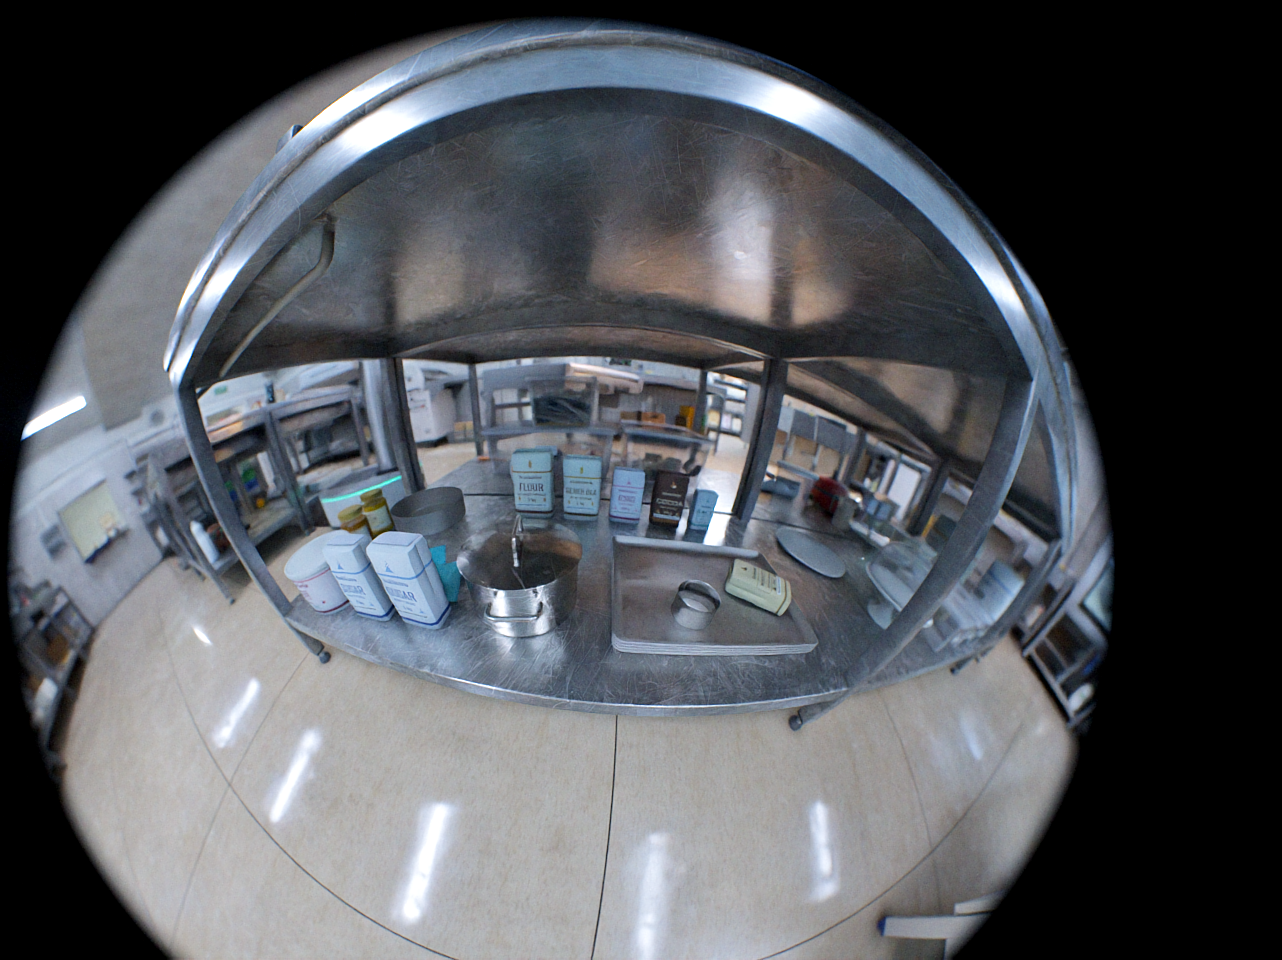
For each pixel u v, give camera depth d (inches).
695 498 25.65
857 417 30.29
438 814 11.96
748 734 15.88
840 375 14.75
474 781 14.38
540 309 19.07
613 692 12.96
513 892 8.06
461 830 11.29
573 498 27.21
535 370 52.86
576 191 3.48
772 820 9.60
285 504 45.26
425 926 4.89
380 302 10.85
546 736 17.60
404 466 32.21
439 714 18.49
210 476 7.34
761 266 5.67
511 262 9.68
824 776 10.62
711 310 14.33
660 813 12.26
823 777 10.59
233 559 25.85
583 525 27.72
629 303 16.85
